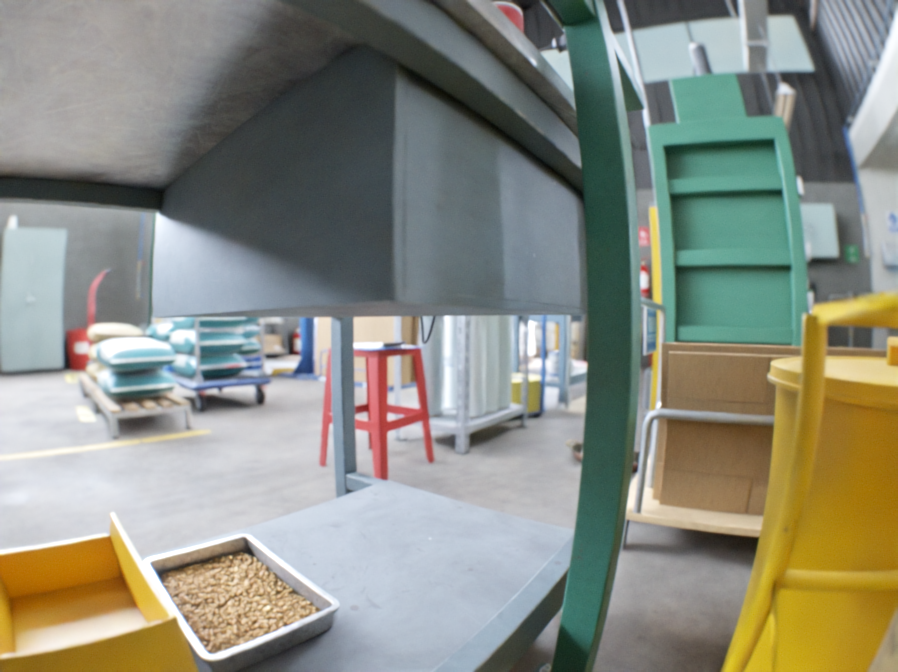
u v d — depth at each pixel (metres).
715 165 1.397
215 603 0.451
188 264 0.574
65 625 0.320
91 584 0.426
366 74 0.324
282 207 0.402
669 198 1.488
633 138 5.139
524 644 0.448
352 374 1.083
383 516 0.813
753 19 2.686
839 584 0.190
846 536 0.240
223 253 0.490
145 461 1.473
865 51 1.863
